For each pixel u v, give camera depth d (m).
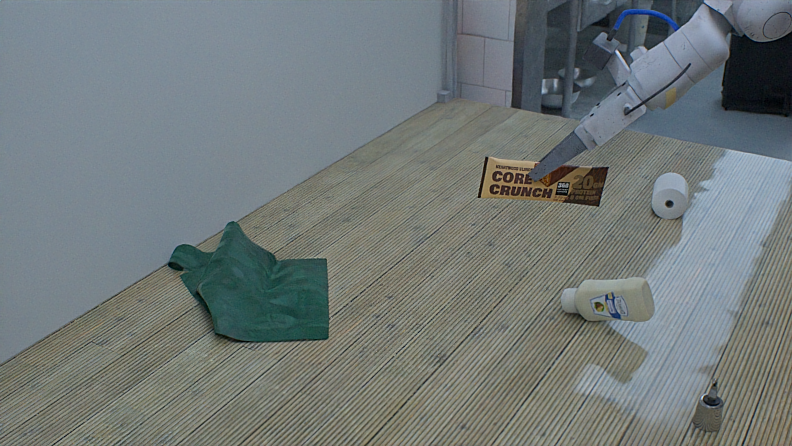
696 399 1.250
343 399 1.259
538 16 2.591
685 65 1.077
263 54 1.713
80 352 1.362
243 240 1.547
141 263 1.557
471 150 2.086
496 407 1.240
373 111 2.125
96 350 1.367
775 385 1.276
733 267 1.585
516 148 2.095
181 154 1.580
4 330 1.326
